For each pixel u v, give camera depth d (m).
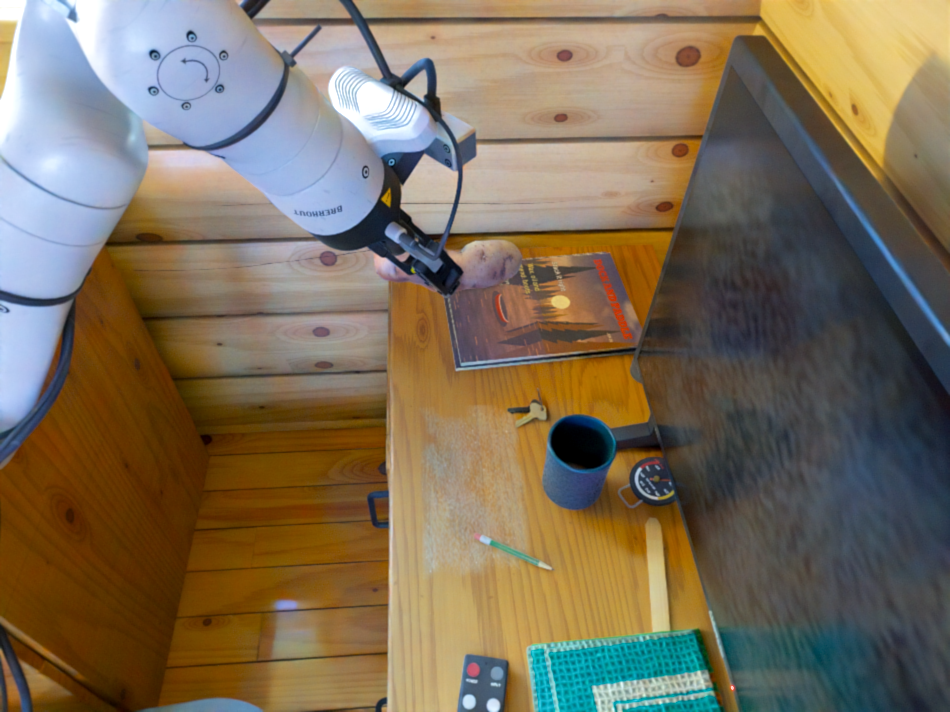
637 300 1.068
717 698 0.688
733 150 0.593
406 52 0.916
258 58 0.322
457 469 0.861
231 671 1.214
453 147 0.476
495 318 1.014
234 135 0.350
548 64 0.939
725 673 0.709
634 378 0.961
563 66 0.942
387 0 0.866
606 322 1.014
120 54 0.282
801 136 0.488
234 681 1.204
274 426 1.537
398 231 0.478
